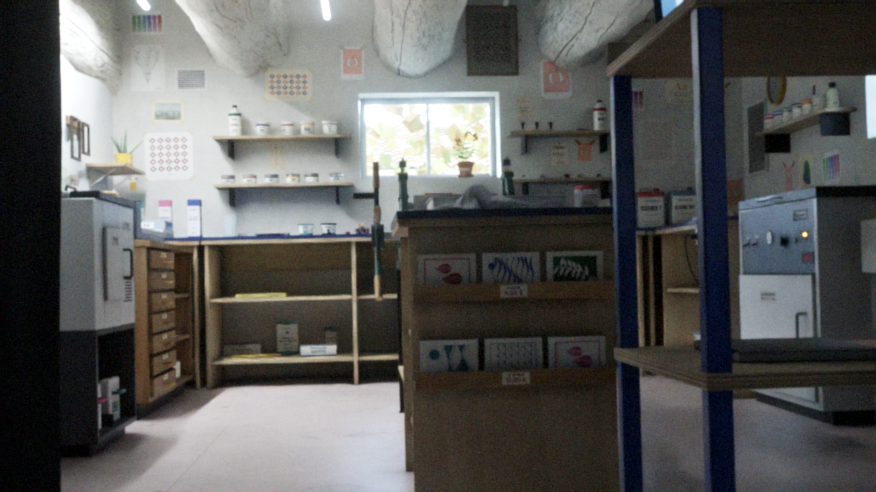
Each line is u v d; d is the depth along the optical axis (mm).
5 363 1594
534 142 7188
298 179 6959
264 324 7051
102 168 6450
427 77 7154
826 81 5951
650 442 4077
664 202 7234
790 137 6472
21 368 1598
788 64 1358
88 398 4012
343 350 7079
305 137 6918
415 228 2889
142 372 5059
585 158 7205
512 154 7177
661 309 6715
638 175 7227
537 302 2905
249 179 6924
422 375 2796
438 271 2844
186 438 4465
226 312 7037
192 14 5535
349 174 7107
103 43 6599
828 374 1044
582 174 7203
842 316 4382
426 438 2878
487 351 2844
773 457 3695
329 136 6915
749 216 5153
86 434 4009
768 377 1040
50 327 1623
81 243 4023
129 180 7017
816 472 3409
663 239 6495
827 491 3119
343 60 7121
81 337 4015
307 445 4203
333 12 7125
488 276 2851
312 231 6900
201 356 6511
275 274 7062
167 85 7047
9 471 1593
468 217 2882
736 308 5352
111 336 4670
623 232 1403
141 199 7020
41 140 1624
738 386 1038
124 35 7037
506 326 2898
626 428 1397
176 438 4472
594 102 7220
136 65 7036
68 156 5957
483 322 2895
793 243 4629
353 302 6482
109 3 6837
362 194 4550
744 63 1344
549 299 2907
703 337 1052
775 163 6718
